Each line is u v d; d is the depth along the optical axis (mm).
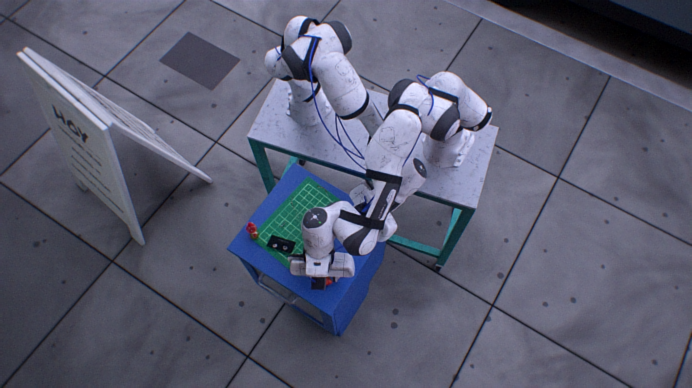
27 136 2990
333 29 1406
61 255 2673
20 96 3115
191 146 2963
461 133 1782
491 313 2546
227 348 2470
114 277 2622
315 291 1590
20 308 2552
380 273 2634
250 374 2418
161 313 2543
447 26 3367
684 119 3052
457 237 2171
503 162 2921
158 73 3193
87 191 2835
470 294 2589
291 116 2040
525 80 3175
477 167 1951
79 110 2006
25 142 2972
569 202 2812
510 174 2887
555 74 3196
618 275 2632
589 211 2789
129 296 2579
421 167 1493
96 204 2801
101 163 2249
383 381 2406
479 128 1631
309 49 1387
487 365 2438
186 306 2558
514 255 2678
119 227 2742
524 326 2519
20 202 2805
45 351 2462
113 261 2666
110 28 3353
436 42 3307
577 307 2560
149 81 3166
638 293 2592
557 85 3159
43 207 2792
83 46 3286
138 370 2425
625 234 2731
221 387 2393
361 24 3373
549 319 2534
